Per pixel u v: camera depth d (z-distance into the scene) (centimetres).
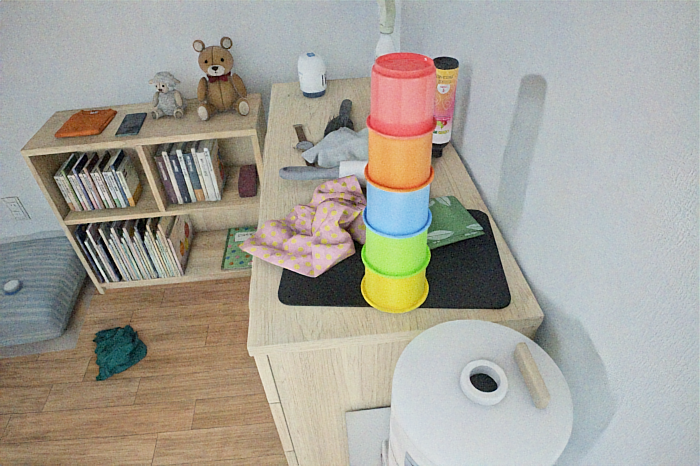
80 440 133.9
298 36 153.7
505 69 73.4
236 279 185.9
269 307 66.6
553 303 64.5
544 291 67.0
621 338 49.1
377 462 68.7
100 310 174.5
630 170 45.3
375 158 51.4
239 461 129.0
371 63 162.7
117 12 141.9
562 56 55.9
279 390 69.9
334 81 132.3
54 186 152.1
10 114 159.0
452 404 46.2
